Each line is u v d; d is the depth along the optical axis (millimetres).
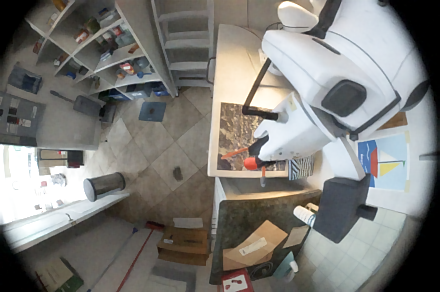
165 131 1306
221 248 363
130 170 1258
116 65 802
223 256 354
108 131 1286
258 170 451
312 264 201
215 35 701
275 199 397
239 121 464
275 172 452
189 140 1305
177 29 615
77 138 826
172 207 1240
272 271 343
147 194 1242
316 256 216
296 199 389
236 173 449
